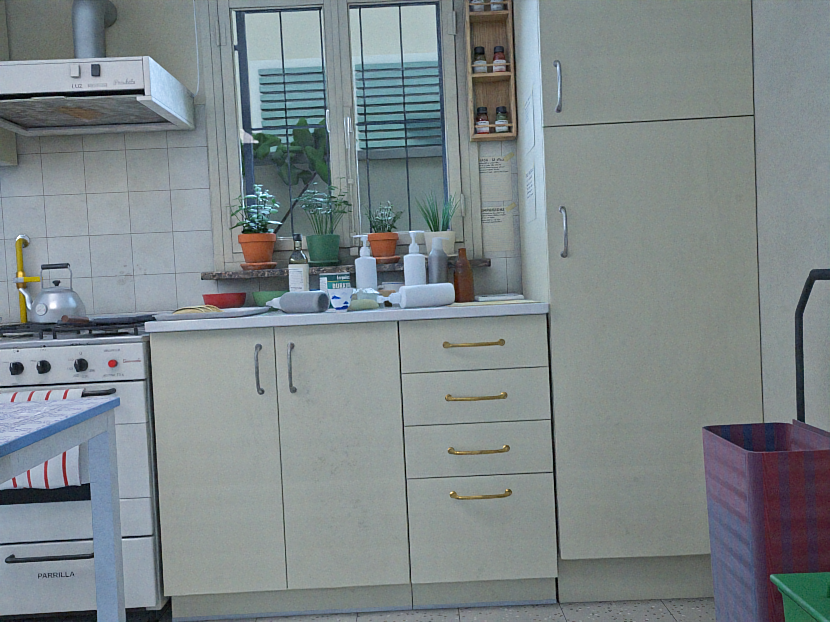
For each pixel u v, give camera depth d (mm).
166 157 2823
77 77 2357
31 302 2648
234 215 2809
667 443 2261
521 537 2272
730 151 2230
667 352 2251
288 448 2265
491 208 2824
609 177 2234
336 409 2261
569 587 2343
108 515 1690
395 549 2275
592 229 2239
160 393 2260
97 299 2843
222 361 2256
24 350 2235
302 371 2257
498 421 2276
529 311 2220
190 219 2831
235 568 2278
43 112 2522
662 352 2251
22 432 1326
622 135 2229
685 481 2265
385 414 2261
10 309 2845
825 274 1676
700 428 2259
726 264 2241
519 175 2765
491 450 2221
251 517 2273
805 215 1966
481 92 2806
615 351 2252
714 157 2231
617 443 2261
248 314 2309
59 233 2834
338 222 2811
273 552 2276
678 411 2257
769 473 1556
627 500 2267
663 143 2230
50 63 2357
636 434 2260
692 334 2249
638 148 2230
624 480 2265
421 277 2413
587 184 2234
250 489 2270
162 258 2836
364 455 2265
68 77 2357
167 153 2822
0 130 2714
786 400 2115
